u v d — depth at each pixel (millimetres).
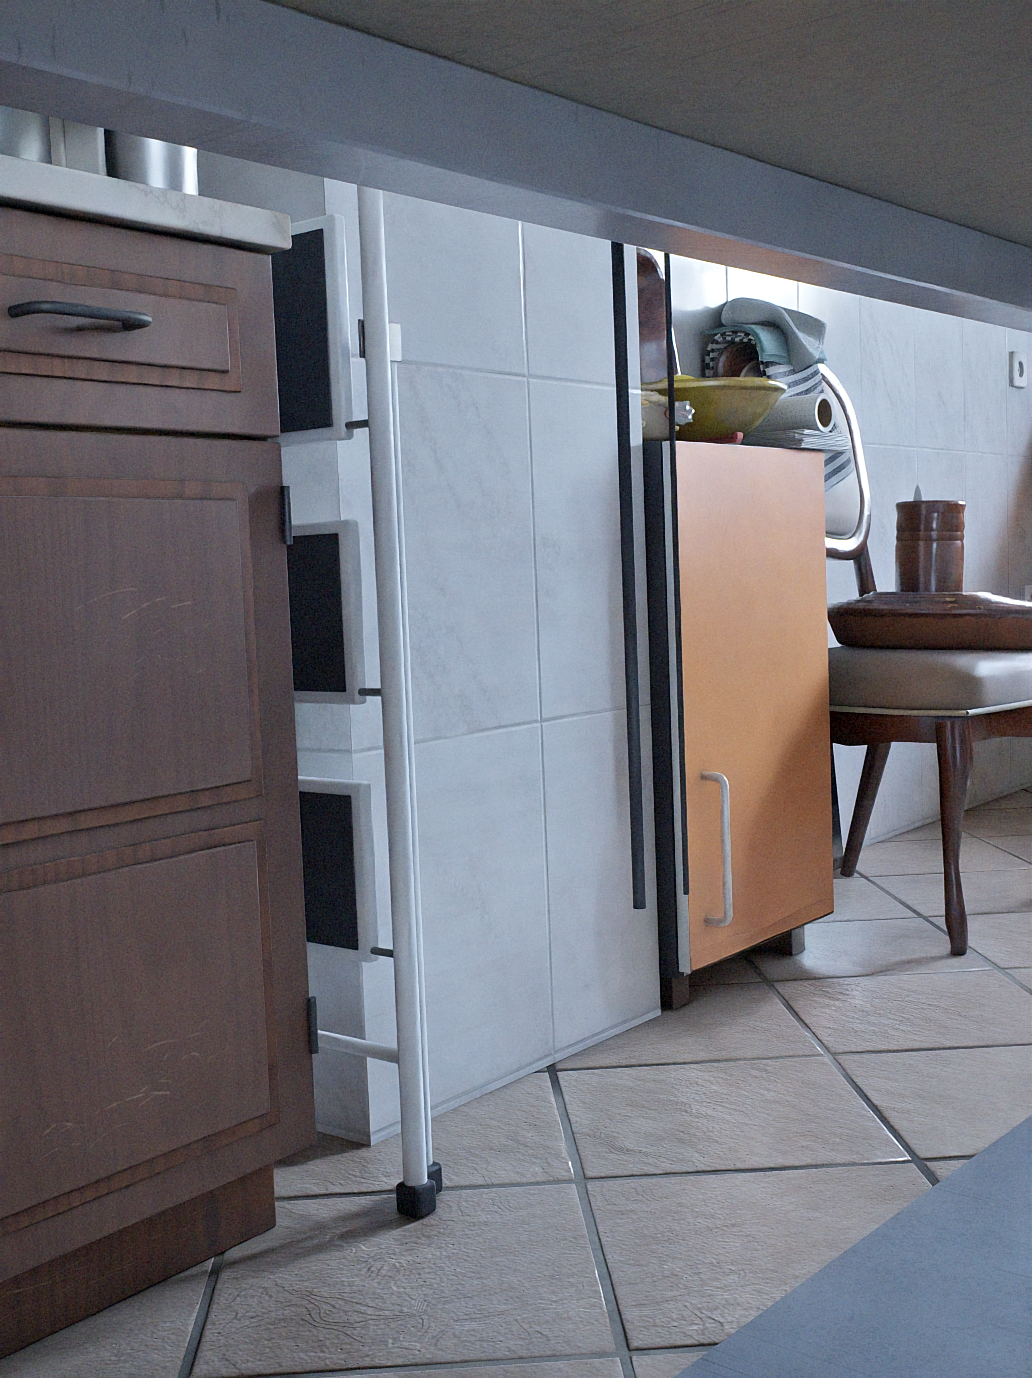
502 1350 1182
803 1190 1456
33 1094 1147
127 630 1204
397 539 1386
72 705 1166
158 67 467
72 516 1163
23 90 457
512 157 590
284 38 504
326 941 1471
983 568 3592
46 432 1153
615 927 1950
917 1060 1815
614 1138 1606
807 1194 1447
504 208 629
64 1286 1242
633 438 1958
